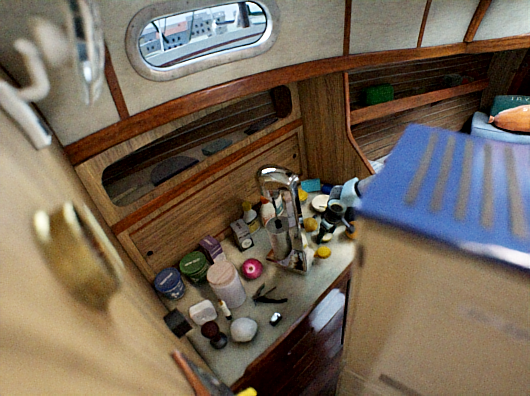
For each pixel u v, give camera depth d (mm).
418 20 894
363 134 1610
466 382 285
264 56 748
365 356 436
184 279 979
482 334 224
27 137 283
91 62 266
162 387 197
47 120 532
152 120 674
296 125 1189
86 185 651
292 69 802
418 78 1585
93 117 593
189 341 761
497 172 256
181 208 930
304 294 848
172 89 672
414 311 277
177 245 970
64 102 532
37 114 472
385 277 280
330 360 1356
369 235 263
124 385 138
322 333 973
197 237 1028
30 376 84
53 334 108
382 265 274
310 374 1146
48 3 429
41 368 90
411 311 281
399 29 891
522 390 232
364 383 536
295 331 731
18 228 139
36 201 194
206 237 1003
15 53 444
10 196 154
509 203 212
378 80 1470
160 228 893
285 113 1271
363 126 1583
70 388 96
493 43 997
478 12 972
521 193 221
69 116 556
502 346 215
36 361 90
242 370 663
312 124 1179
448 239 201
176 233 950
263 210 1091
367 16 807
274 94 1253
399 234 240
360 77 1412
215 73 708
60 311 127
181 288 898
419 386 374
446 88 1452
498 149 295
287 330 717
